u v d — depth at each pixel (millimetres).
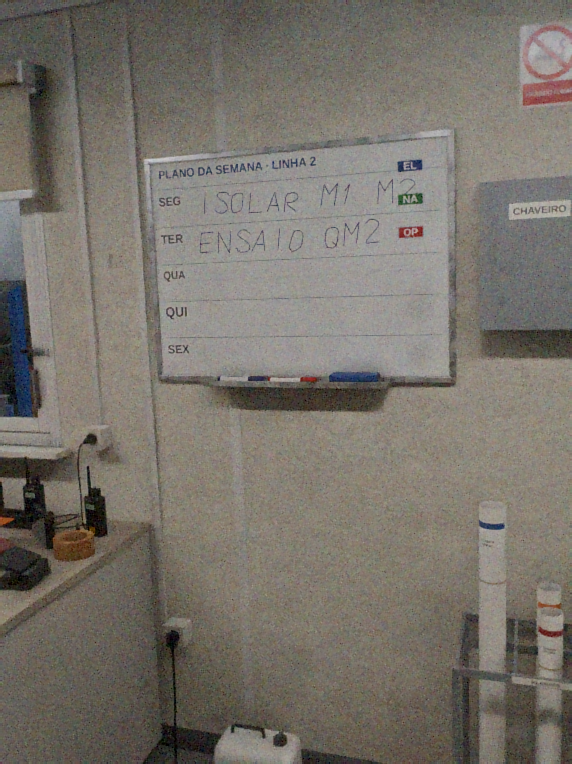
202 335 2024
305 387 1882
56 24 2035
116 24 1979
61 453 2185
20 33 2074
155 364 2097
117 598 2003
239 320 1983
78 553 1881
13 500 2331
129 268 2077
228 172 1930
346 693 2062
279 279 1930
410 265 1817
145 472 2161
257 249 1936
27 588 1706
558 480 1794
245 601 2118
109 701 1968
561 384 1759
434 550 1920
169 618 2212
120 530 2098
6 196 2081
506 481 1834
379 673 2021
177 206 1990
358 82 1802
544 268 1649
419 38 1743
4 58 2103
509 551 1858
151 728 2193
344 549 1999
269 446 2023
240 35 1877
